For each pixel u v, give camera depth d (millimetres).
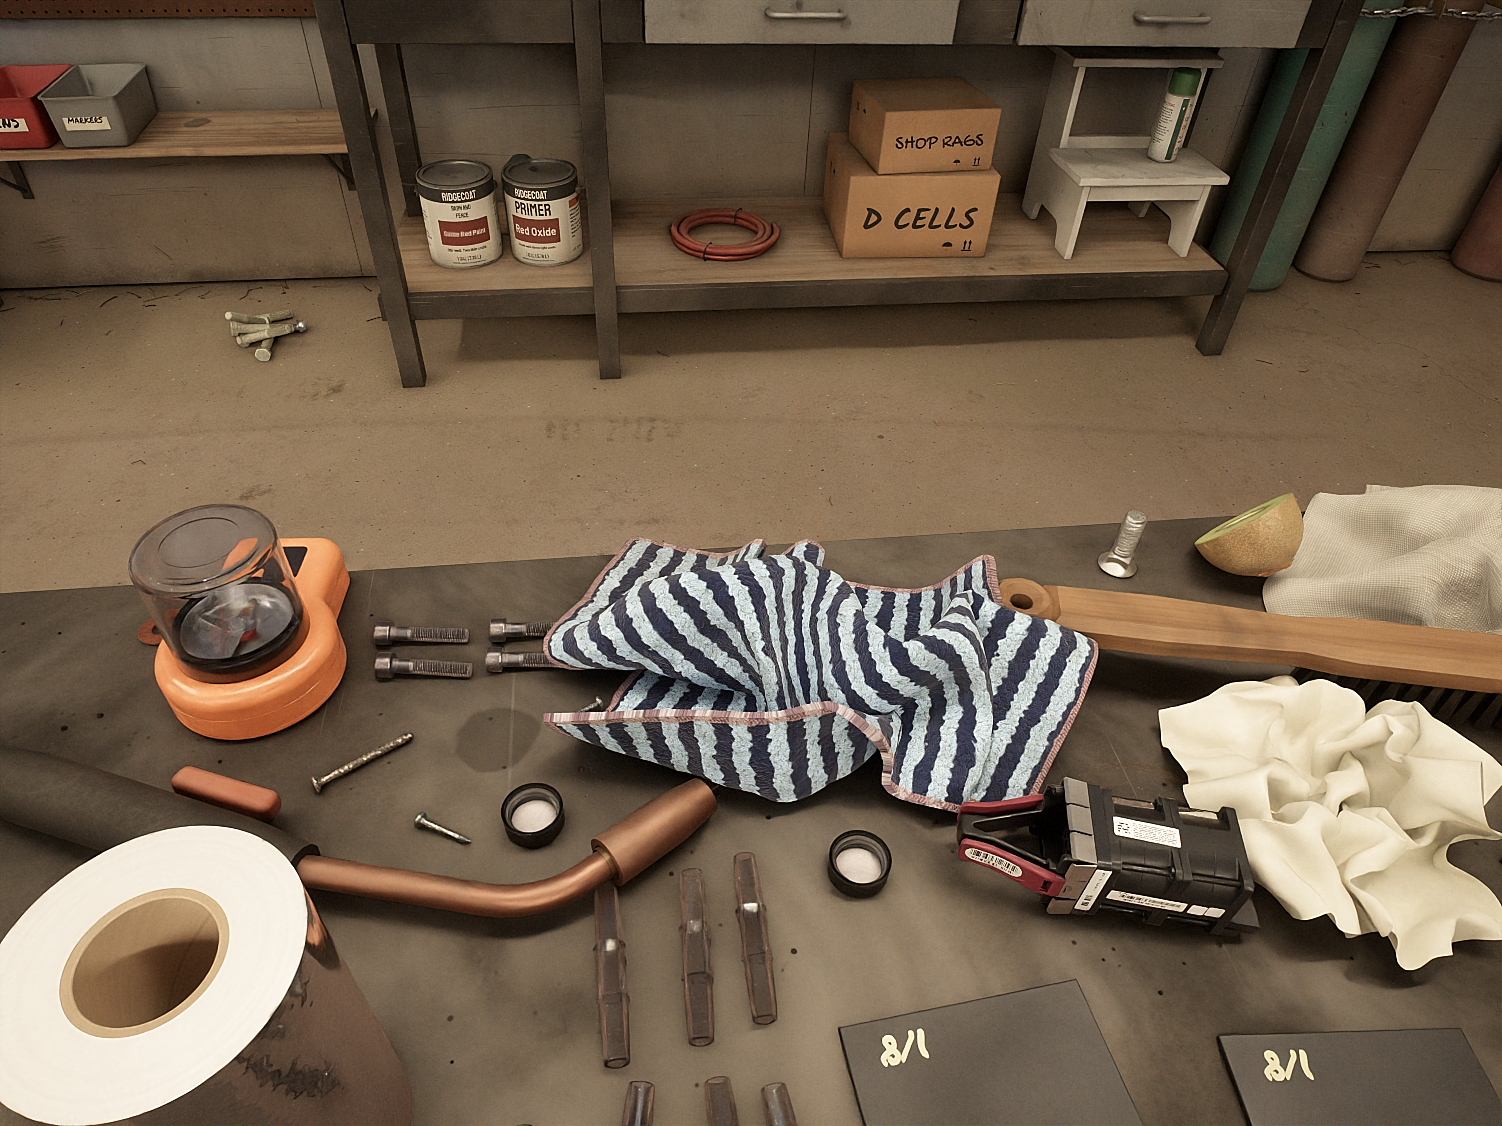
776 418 2214
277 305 2525
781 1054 363
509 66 2333
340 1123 281
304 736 463
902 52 2432
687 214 2423
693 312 2572
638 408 2224
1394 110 2528
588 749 464
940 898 413
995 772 446
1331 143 2498
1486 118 2758
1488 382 2459
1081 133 2635
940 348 2478
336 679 481
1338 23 1969
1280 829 401
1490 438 2264
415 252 2284
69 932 247
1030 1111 348
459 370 2318
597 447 2106
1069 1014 375
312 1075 259
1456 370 2498
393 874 387
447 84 2342
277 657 452
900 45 2420
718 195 2619
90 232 2459
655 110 2448
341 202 2496
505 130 2432
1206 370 2446
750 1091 353
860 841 424
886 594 543
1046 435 2202
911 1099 350
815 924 402
